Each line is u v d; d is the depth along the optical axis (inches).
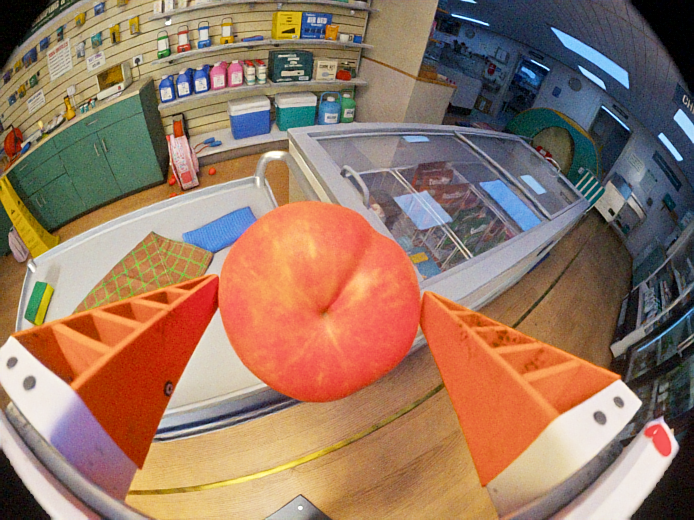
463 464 33.68
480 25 141.97
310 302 2.82
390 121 83.31
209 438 32.24
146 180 62.05
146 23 34.68
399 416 39.80
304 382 2.84
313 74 73.33
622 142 138.94
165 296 2.70
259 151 83.59
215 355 12.58
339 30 68.49
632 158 80.86
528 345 2.14
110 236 15.95
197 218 18.48
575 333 54.81
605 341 53.61
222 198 20.22
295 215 3.02
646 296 49.15
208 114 76.00
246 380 12.09
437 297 3.66
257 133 80.58
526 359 2.13
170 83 51.58
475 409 2.02
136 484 21.12
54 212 43.90
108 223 15.87
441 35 195.98
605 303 65.37
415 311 3.26
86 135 38.10
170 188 67.86
